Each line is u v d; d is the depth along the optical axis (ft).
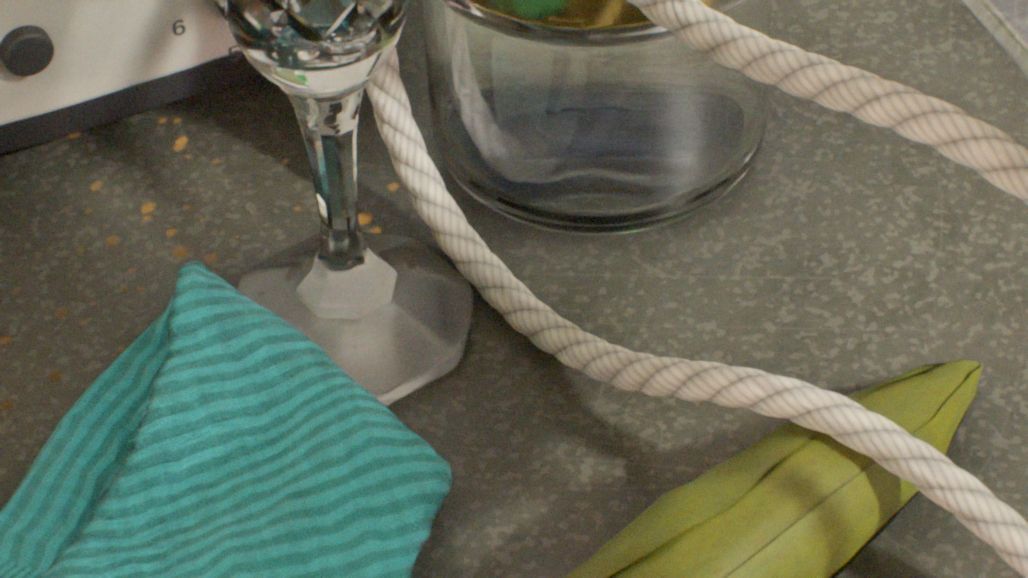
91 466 2.028
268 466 1.978
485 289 2.147
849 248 2.197
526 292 2.133
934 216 2.221
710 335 2.131
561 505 2.009
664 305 2.157
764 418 2.065
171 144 2.317
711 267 2.186
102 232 2.240
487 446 2.054
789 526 1.850
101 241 2.233
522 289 2.134
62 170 2.298
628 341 2.129
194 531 1.951
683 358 2.114
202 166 2.295
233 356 2.021
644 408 2.077
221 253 2.217
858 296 2.157
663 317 2.147
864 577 1.950
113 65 2.267
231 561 1.915
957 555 1.962
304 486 1.946
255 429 1.995
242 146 2.312
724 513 1.845
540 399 2.088
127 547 1.947
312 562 1.915
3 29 2.200
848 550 1.888
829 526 1.867
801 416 1.905
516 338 2.136
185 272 2.065
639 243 2.209
